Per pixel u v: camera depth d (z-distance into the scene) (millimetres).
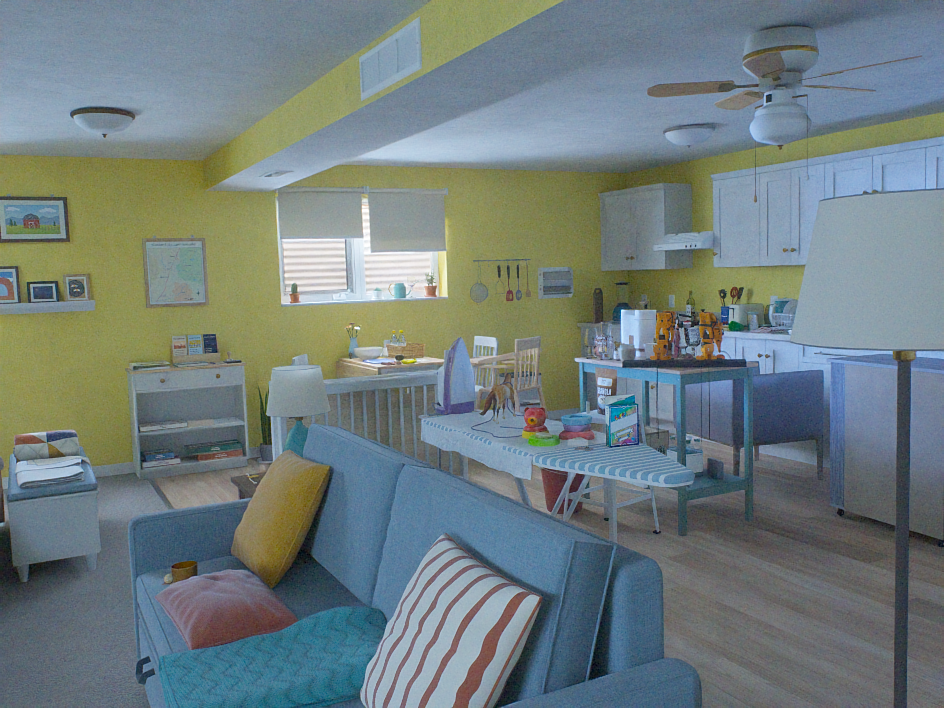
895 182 5574
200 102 4510
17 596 3987
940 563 4012
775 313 6531
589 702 1625
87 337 6342
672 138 5849
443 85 3249
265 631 2283
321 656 2108
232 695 1914
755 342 6383
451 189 7629
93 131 4666
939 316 1344
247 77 3993
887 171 5619
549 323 8195
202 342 6693
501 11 2562
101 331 6383
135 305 6480
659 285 8172
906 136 5823
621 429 2478
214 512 3095
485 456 2660
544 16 2415
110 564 4402
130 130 5253
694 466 4796
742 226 6769
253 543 2831
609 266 8310
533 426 2633
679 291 7931
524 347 6317
